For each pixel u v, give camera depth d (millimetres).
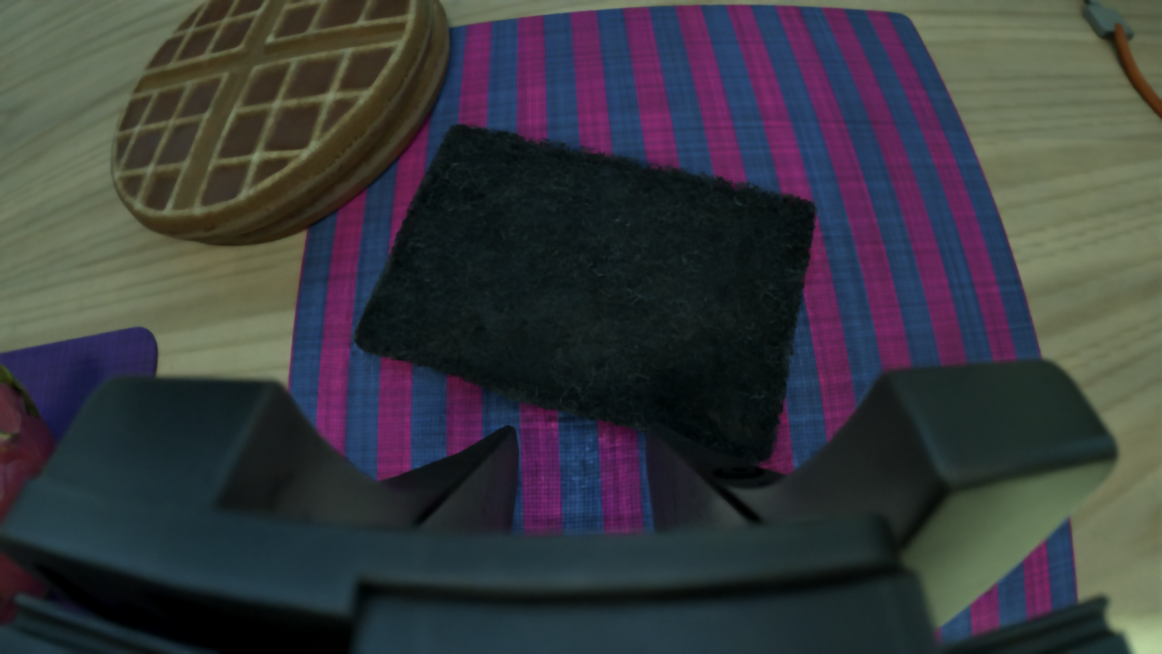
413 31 203
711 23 241
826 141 214
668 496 115
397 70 198
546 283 193
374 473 186
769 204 198
